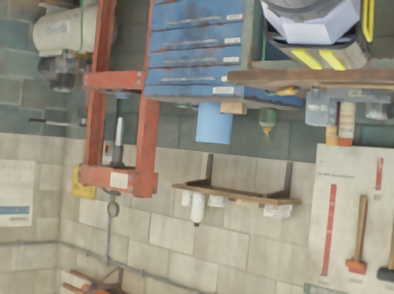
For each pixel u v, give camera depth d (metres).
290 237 2.799
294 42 0.335
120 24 3.863
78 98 4.172
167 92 2.771
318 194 2.657
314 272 2.644
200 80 2.612
